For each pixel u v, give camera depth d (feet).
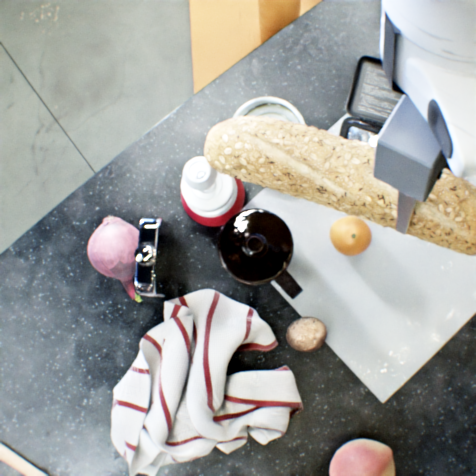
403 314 2.674
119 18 5.962
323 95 2.789
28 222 5.800
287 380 2.595
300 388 2.666
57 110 5.897
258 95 2.803
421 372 2.644
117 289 2.748
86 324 2.740
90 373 2.717
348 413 2.644
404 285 2.686
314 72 2.802
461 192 1.673
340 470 2.418
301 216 2.739
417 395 2.635
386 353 2.661
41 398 2.716
